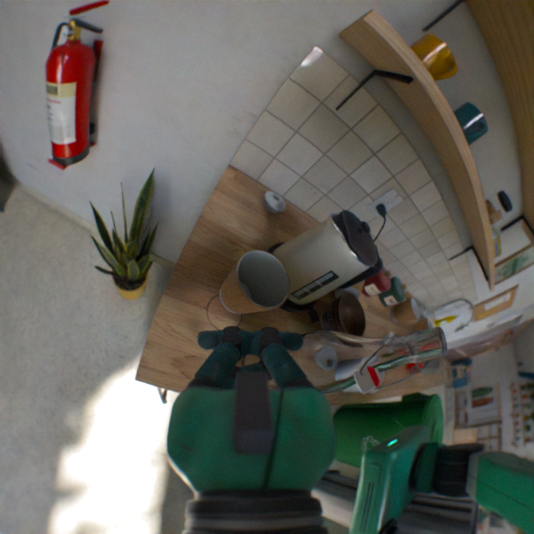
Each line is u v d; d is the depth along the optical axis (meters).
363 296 0.678
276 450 0.057
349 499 0.248
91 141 0.483
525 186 0.306
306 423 0.074
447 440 2.657
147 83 0.353
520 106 0.144
